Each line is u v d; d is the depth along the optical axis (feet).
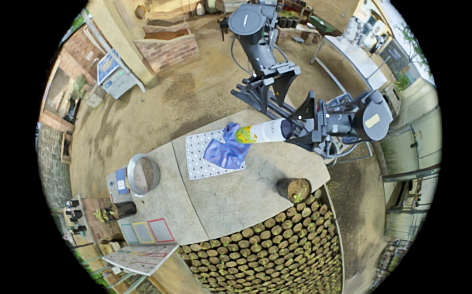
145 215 1.890
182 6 7.672
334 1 3.649
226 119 2.512
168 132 5.114
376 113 0.327
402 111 2.968
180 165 2.243
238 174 2.200
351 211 3.826
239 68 6.154
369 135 0.361
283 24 5.178
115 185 2.035
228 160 2.222
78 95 6.128
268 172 2.205
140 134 5.093
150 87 5.795
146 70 4.649
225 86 5.775
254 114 2.542
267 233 3.374
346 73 6.533
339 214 3.876
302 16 7.785
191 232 1.853
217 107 5.429
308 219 3.426
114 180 2.073
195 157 2.271
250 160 2.273
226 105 5.453
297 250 3.060
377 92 0.407
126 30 2.334
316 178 2.141
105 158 4.672
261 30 0.462
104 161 4.612
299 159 2.264
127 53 3.102
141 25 3.768
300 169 2.206
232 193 2.100
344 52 3.745
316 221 3.402
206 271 2.783
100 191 3.993
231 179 2.174
